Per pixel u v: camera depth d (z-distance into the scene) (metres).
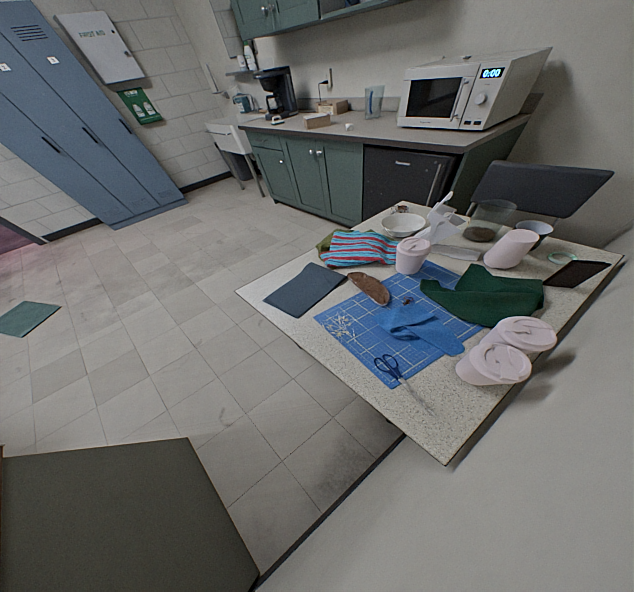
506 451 0.342
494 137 1.090
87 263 2.333
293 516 0.871
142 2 2.072
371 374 0.524
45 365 1.513
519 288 0.603
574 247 0.712
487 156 1.184
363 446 0.992
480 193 1.144
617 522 0.169
